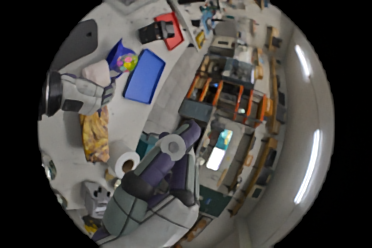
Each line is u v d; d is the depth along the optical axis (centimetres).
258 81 252.9
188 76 233.3
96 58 20.3
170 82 186.5
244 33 198.5
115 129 40.9
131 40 28.9
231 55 271.4
